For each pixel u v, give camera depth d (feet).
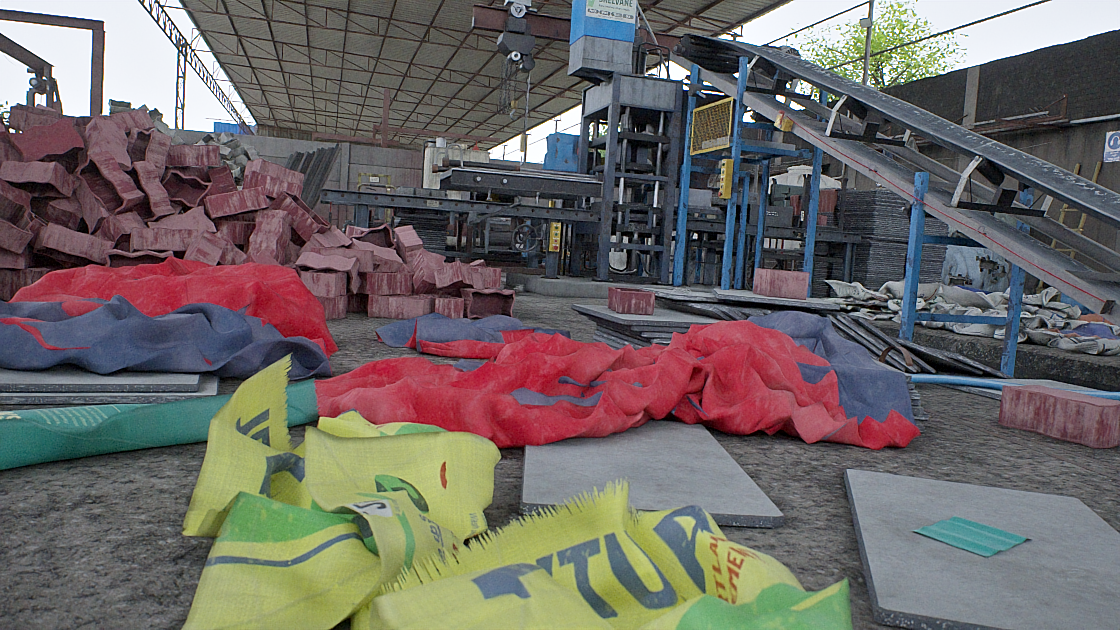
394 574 2.734
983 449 6.110
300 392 5.406
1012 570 3.415
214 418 3.417
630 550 2.436
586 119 25.573
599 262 23.475
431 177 31.094
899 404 6.492
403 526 2.932
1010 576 3.344
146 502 3.723
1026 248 13.385
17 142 12.161
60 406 5.465
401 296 13.416
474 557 2.631
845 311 24.325
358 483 3.415
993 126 39.108
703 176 24.695
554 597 2.004
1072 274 11.956
